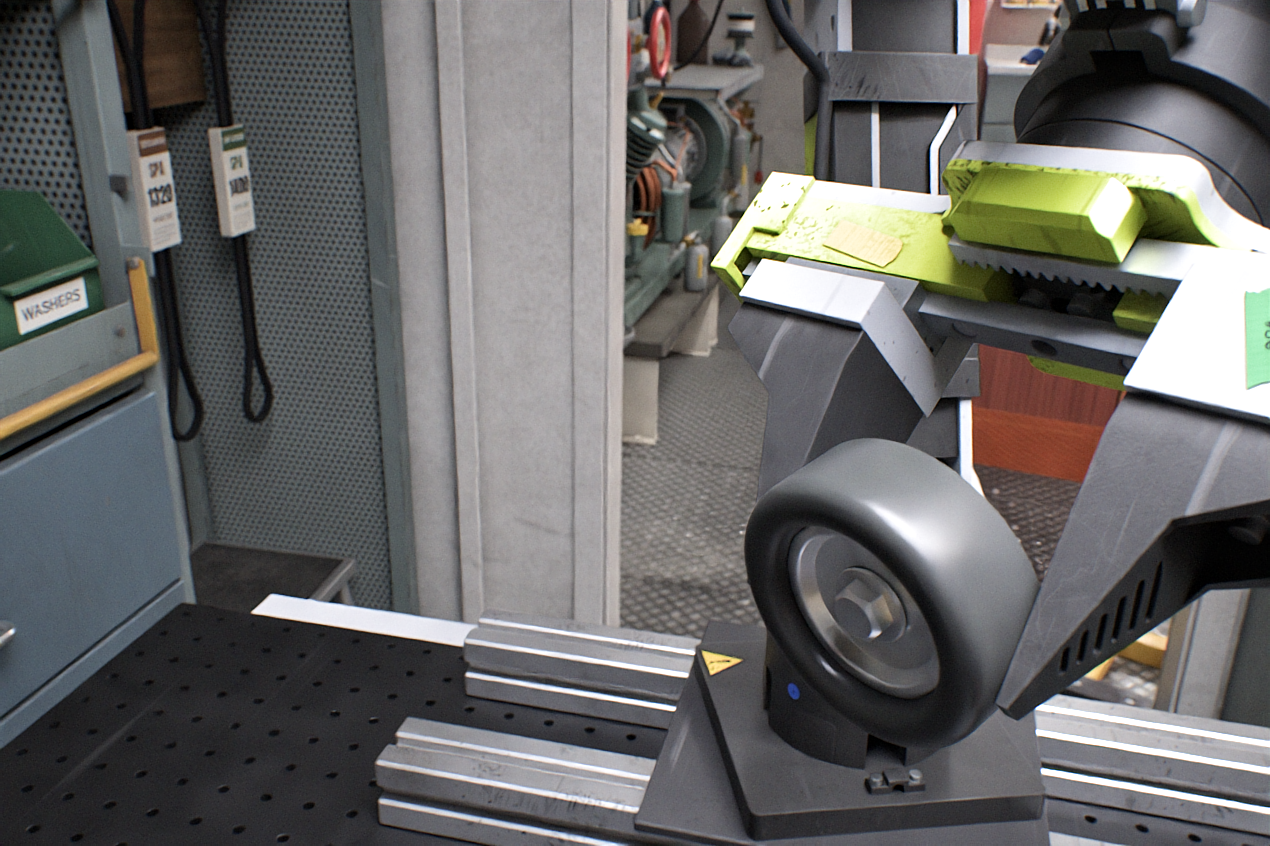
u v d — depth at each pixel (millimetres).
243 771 640
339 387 1883
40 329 1094
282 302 1852
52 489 1085
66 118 1150
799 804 530
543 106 1668
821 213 296
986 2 4685
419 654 749
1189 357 205
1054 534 2708
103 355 1160
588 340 1774
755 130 5086
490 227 1755
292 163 1760
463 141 1664
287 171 1767
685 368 3780
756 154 5122
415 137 1732
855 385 258
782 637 246
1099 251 223
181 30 1665
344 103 1704
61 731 671
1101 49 237
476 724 681
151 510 1232
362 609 805
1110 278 229
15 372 1049
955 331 265
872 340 258
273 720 682
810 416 255
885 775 538
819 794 536
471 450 1847
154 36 1609
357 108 1687
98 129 1128
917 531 205
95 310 1168
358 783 631
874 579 224
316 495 1972
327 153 1740
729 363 3835
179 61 1667
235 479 2001
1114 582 201
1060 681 210
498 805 576
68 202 1184
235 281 1859
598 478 1857
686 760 581
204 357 1926
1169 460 200
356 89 1676
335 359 1866
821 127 487
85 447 1122
